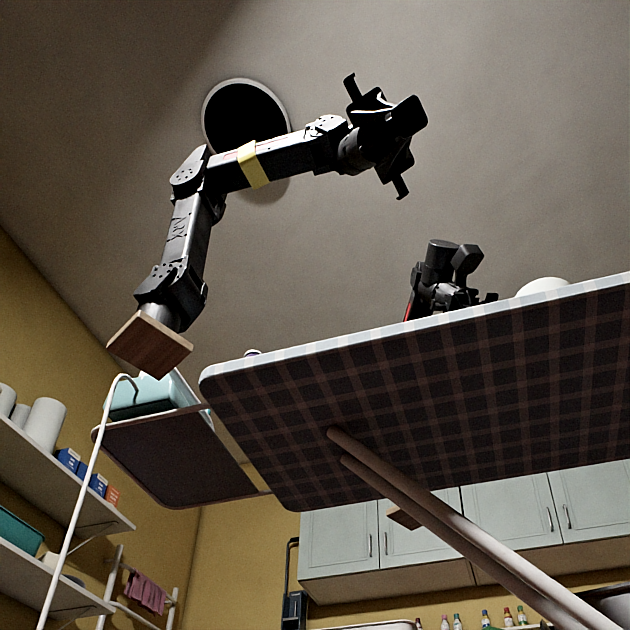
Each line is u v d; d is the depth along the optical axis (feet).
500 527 8.425
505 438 3.019
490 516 8.566
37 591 6.652
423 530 8.732
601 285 2.299
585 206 7.521
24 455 6.501
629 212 7.601
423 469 3.229
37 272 8.092
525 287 3.259
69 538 2.264
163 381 2.936
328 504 3.504
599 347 2.518
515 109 6.562
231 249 7.923
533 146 6.896
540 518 8.338
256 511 11.130
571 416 2.887
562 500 8.404
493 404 2.803
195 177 3.181
